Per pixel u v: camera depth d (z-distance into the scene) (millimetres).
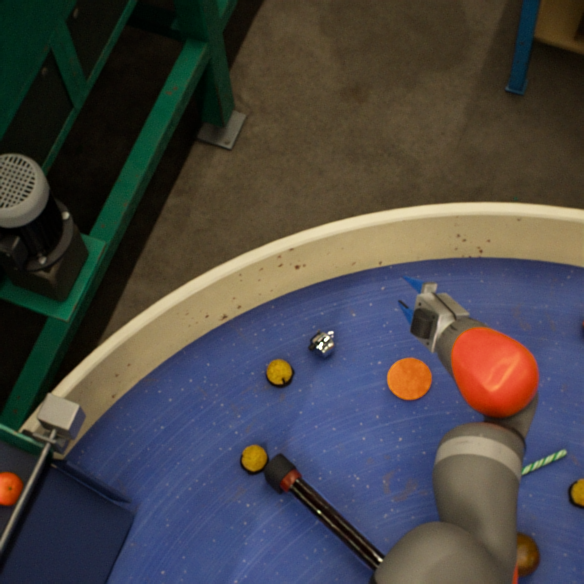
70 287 2493
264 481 2476
